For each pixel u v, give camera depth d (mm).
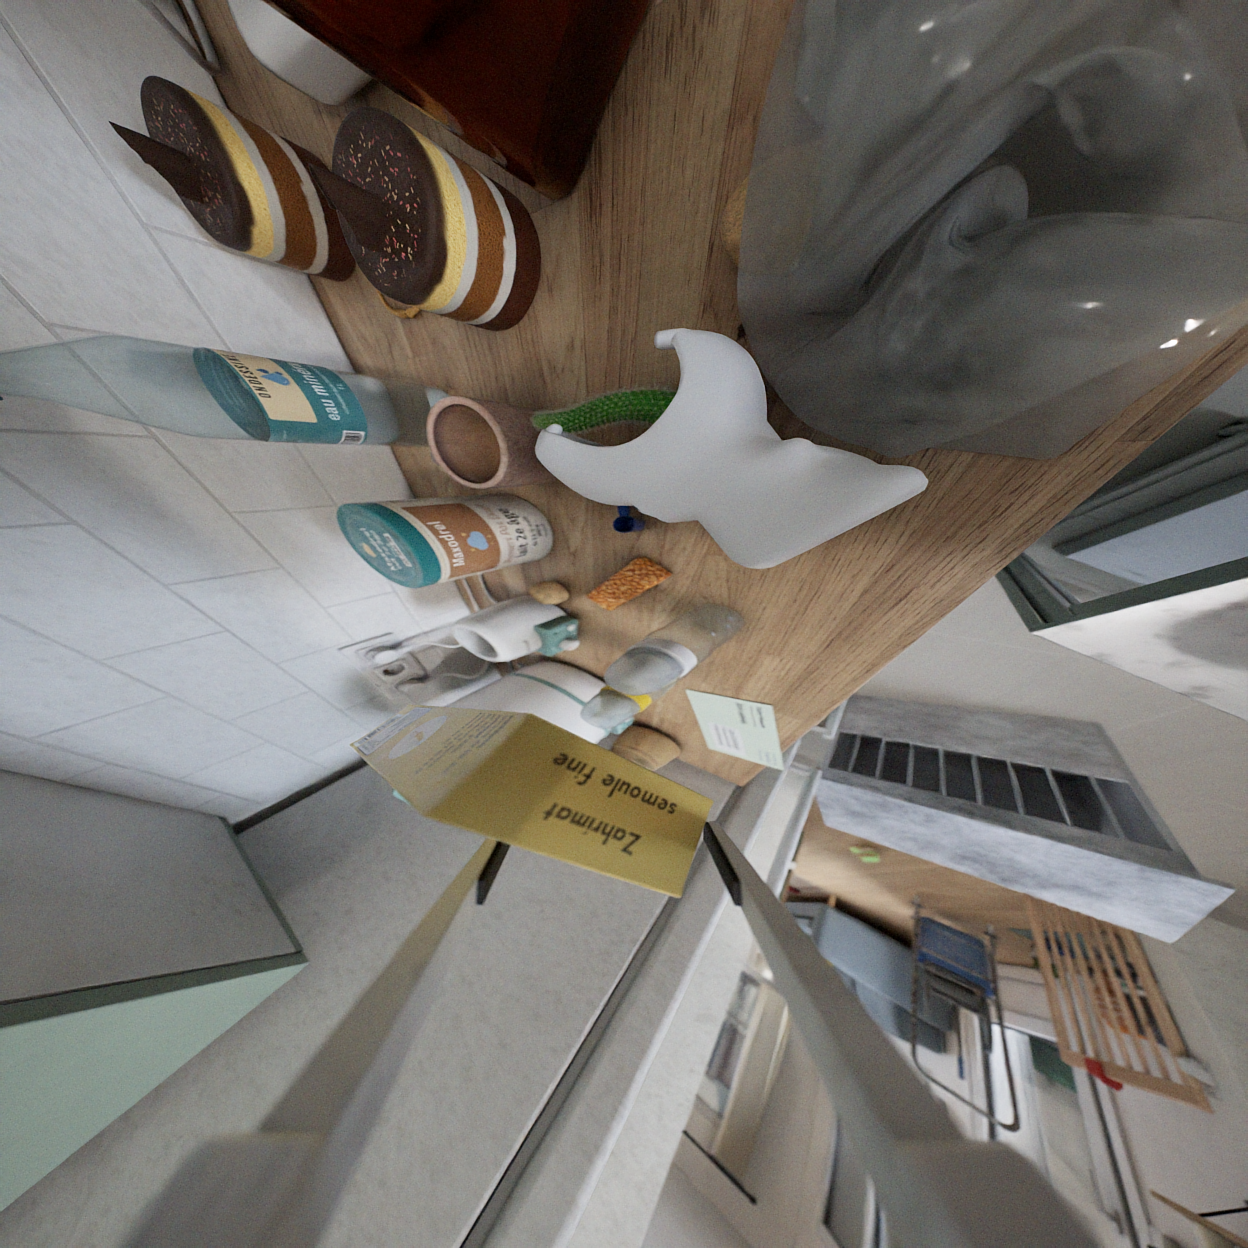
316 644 496
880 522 221
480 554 330
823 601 280
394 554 306
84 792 386
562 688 535
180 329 280
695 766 665
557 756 103
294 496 389
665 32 140
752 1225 2388
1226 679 318
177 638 382
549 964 400
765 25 129
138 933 282
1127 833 804
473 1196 273
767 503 169
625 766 115
